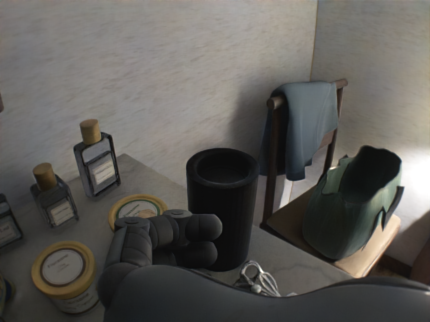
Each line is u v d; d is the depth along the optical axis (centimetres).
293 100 76.1
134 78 51.0
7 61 32.0
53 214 33.3
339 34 99.8
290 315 5.3
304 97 79.2
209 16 59.3
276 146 83.3
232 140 85.3
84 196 42.0
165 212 15.0
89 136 36.8
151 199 34.1
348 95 108.5
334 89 88.5
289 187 145.8
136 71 50.7
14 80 33.9
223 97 74.3
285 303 5.8
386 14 83.3
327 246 75.7
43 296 26.6
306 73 112.5
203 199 25.9
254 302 6.2
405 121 95.5
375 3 84.1
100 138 38.4
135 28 46.7
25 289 27.0
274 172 87.7
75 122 44.8
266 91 91.0
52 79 38.8
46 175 31.9
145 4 46.1
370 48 93.8
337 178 95.3
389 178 95.3
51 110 40.5
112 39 44.2
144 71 52.1
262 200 121.9
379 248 81.6
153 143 61.0
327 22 100.7
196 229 14.4
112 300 7.5
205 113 71.0
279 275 30.4
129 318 6.8
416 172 99.3
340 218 69.9
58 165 44.9
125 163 49.9
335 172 91.3
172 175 69.7
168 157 66.3
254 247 34.2
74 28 38.2
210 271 31.2
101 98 47.1
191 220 14.6
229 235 27.9
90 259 25.9
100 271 30.5
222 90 72.9
